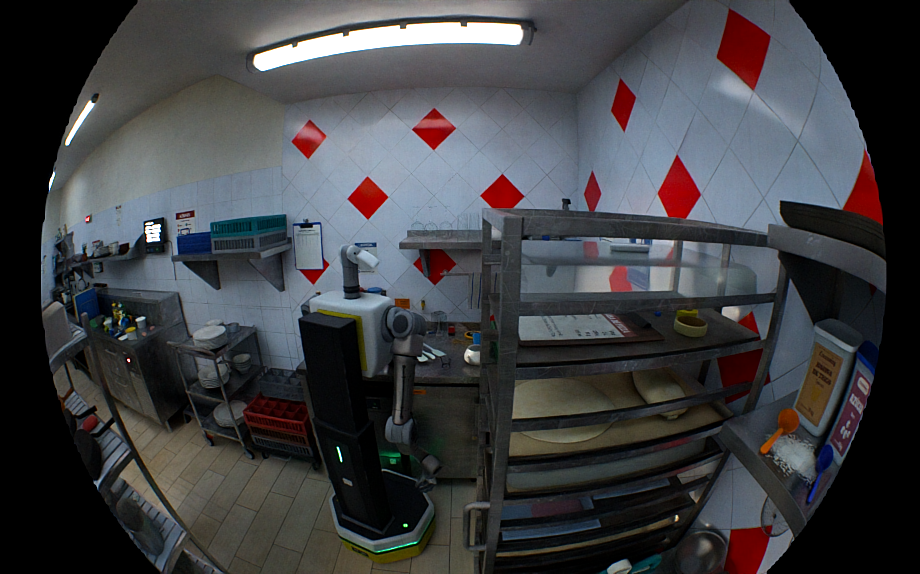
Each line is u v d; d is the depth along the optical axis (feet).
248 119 6.322
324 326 3.438
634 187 4.297
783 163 1.543
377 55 4.504
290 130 6.434
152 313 6.345
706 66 2.218
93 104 2.693
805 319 1.396
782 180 1.594
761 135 1.738
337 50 3.622
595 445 1.959
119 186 6.440
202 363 7.708
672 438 1.891
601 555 2.311
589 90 5.538
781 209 0.962
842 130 0.695
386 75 5.464
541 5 2.993
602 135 5.244
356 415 3.674
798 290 1.060
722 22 1.681
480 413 3.305
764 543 0.930
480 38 3.586
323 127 6.447
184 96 6.016
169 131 6.217
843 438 0.445
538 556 2.178
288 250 7.018
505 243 1.428
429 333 7.159
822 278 1.048
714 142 2.428
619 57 4.080
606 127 5.033
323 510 5.099
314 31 3.342
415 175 6.709
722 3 1.523
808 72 0.851
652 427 2.044
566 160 6.639
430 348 6.367
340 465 3.875
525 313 1.581
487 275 2.996
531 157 6.633
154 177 6.486
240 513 4.358
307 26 3.157
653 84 3.340
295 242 6.936
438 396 5.580
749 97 1.750
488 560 1.941
